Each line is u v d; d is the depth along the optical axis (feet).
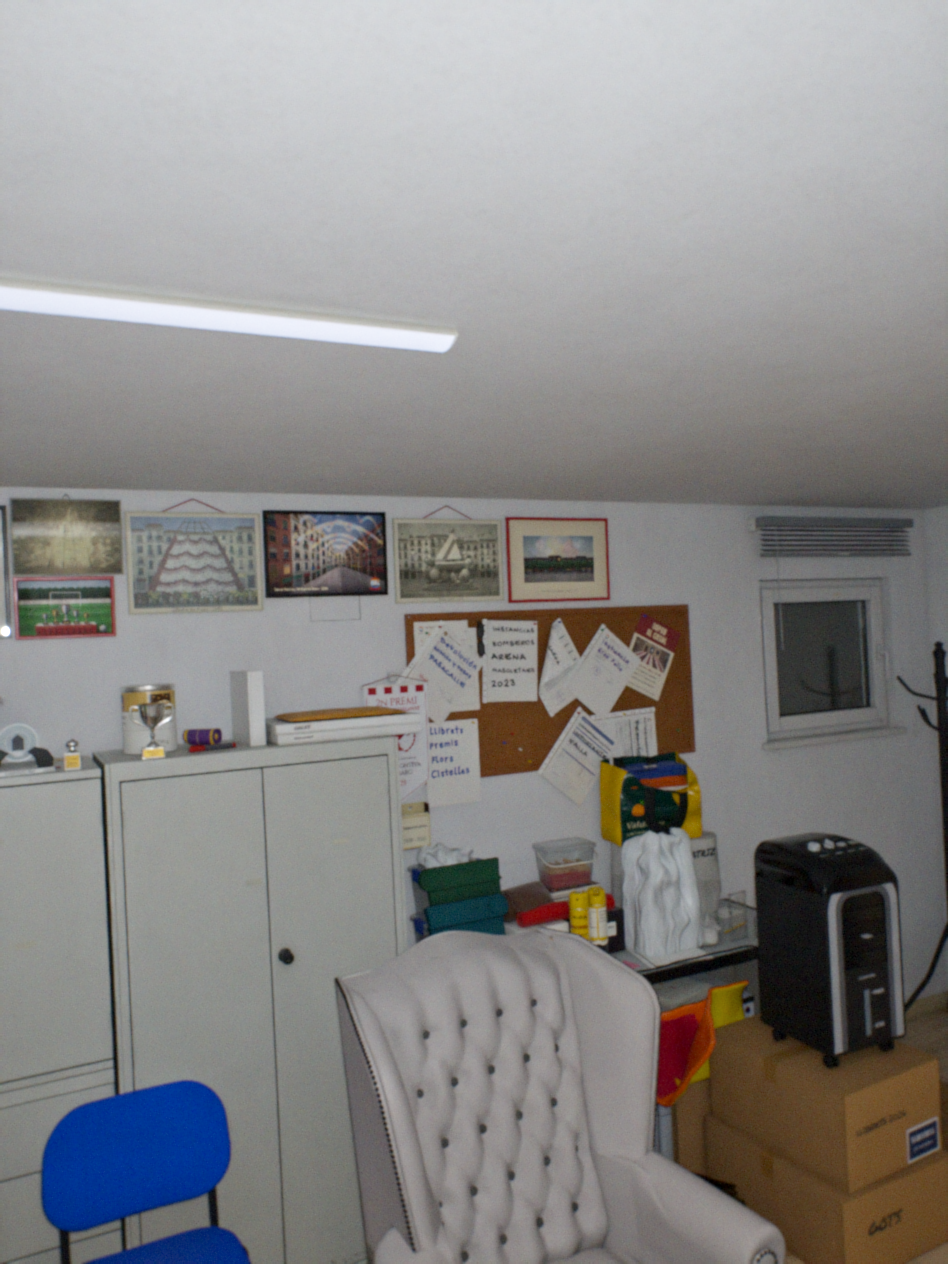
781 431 8.354
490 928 10.138
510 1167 7.281
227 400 6.432
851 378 6.651
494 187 3.583
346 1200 9.072
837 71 2.937
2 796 7.881
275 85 2.868
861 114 3.193
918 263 4.558
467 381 6.250
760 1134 9.624
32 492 9.305
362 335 4.948
